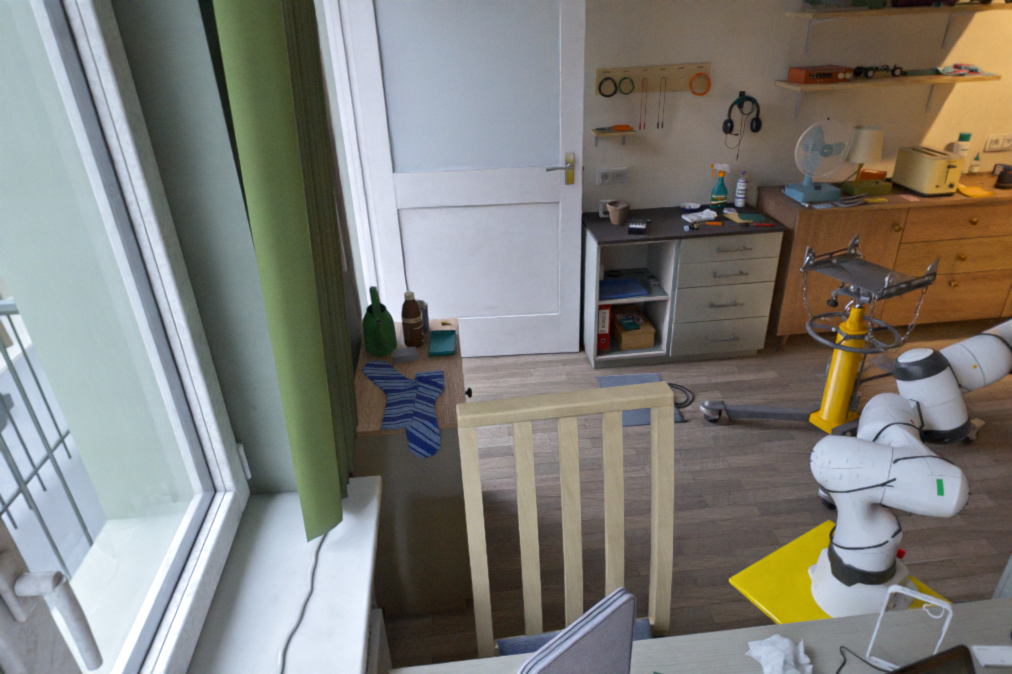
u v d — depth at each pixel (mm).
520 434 1281
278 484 1362
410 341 2105
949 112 3359
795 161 3398
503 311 3437
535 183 3111
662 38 3055
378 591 2008
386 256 3260
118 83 903
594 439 2865
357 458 1768
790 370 3308
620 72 3091
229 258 1128
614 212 3165
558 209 3188
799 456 2708
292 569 1185
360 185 3119
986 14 3152
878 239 3165
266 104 900
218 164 1055
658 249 3343
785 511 2431
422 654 1961
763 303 3264
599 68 3075
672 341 3314
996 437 2769
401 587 2010
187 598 1011
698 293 3201
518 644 1360
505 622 2050
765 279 3202
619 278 3445
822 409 2770
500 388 3264
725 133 3234
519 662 1101
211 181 1066
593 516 2447
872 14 2862
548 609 2087
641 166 3328
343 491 1309
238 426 1287
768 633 1132
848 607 1314
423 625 2052
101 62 882
